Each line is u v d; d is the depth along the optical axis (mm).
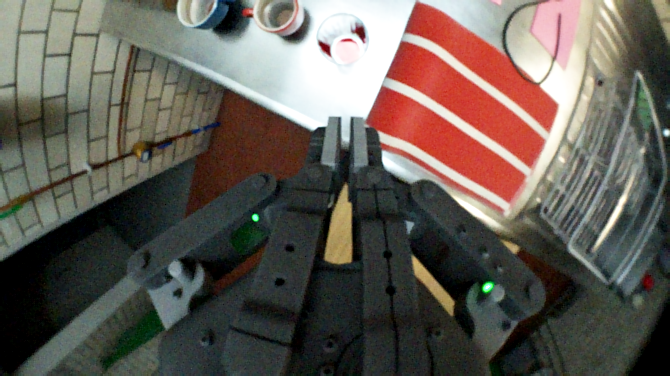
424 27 246
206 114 1295
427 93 273
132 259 54
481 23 232
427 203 62
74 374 490
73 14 344
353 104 319
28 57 268
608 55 129
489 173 275
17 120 291
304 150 1321
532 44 208
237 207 70
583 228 221
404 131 291
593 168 196
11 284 732
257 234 83
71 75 429
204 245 61
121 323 1090
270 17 295
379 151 91
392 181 78
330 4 289
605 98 157
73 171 551
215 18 293
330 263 54
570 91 195
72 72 429
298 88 334
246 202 71
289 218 59
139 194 1911
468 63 250
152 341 1472
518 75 228
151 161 990
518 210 274
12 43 204
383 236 51
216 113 1401
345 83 314
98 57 497
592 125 186
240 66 349
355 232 79
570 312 763
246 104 1347
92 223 2044
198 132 1221
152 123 891
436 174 301
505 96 243
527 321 1117
